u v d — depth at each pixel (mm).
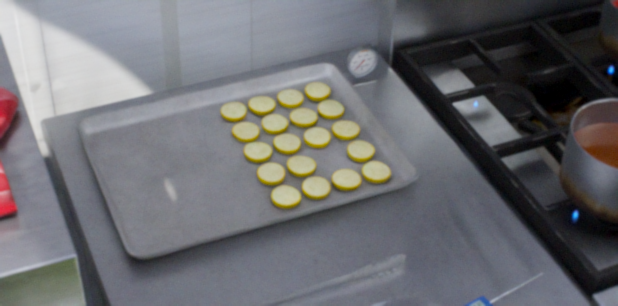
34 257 1107
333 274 1401
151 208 1492
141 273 1392
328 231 1466
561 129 1642
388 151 1599
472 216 1498
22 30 1675
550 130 1639
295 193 1510
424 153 1609
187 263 1410
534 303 1366
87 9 1704
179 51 1828
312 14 1907
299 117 1654
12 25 1662
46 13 1675
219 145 1609
